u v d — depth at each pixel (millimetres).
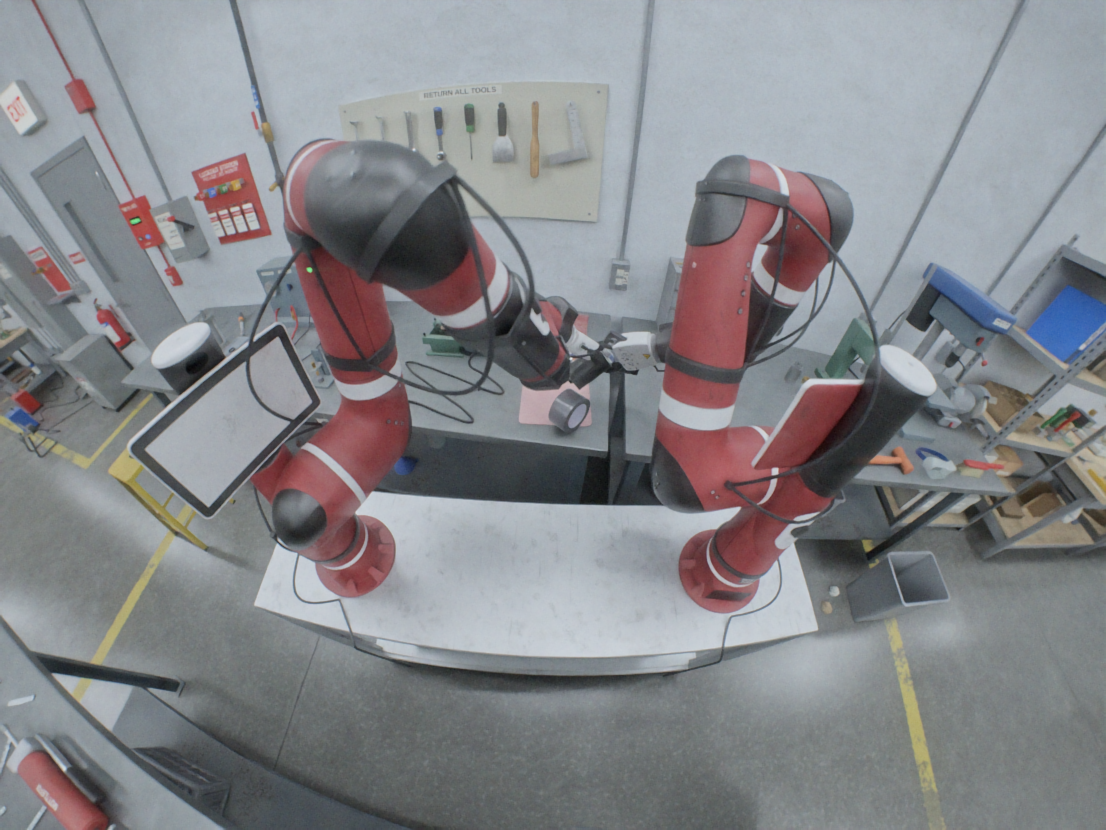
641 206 1135
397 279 249
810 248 355
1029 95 436
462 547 772
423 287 265
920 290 788
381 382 480
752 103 784
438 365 1229
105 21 521
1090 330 633
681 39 691
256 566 1504
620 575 735
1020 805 565
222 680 1082
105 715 809
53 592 1102
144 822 276
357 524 642
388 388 498
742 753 1017
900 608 1112
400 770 980
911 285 1049
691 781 964
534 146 984
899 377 274
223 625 1258
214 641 1194
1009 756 708
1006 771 673
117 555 1367
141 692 807
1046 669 904
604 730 1135
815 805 814
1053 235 660
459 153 1051
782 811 825
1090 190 502
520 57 799
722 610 661
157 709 785
